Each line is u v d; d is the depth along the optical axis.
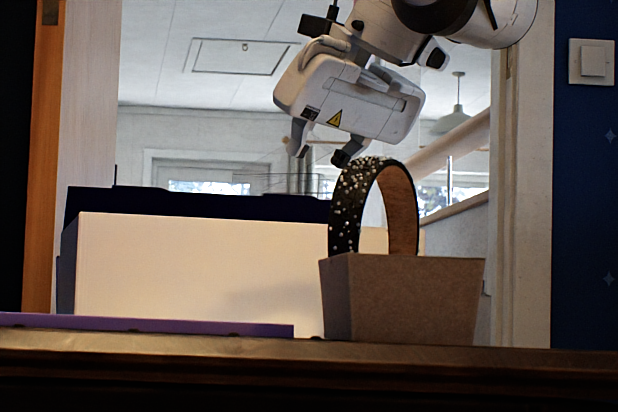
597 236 3.071
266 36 10.444
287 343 1.020
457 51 10.695
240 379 1.016
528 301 3.035
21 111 3.032
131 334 1.017
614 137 3.095
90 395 1.015
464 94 12.363
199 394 1.019
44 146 2.248
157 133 13.555
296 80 1.757
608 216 3.077
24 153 3.023
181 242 1.457
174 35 10.528
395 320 1.064
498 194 3.114
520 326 3.029
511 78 3.098
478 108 13.001
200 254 1.458
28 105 3.034
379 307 1.064
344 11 9.613
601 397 1.030
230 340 1.018
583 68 3.089
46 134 2.250
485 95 12.371
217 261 1.460
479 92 12.247
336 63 1.762
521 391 1.027
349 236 1.300
